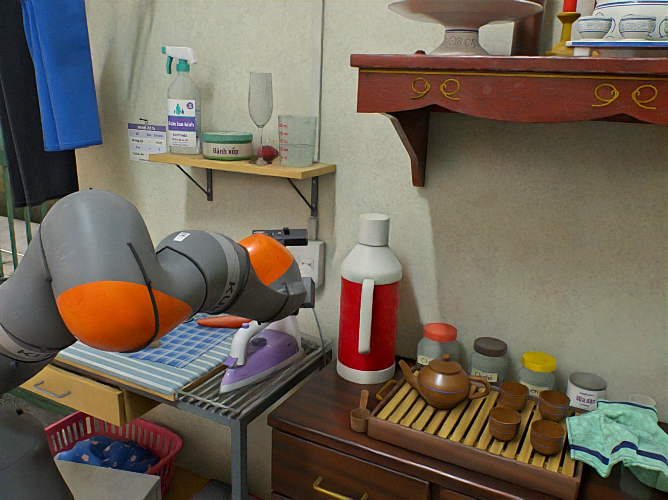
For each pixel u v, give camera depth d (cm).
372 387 134.1
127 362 141.3
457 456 106.4
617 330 125.8
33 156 158.5
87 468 128.3
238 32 153.2
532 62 87.8
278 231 128.8
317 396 129.3
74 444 197.5
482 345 131.3
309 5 142.2
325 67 143.9
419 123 129.0
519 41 115.1
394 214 144.1
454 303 142.0
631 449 96.8
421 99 98.2
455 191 135.7
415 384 120.5
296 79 148.4
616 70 82.9
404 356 151.8
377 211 146.1
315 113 146.5
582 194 123.0
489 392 126.7
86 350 146.7
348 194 148.8
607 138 118.5
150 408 149.4
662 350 122.5
